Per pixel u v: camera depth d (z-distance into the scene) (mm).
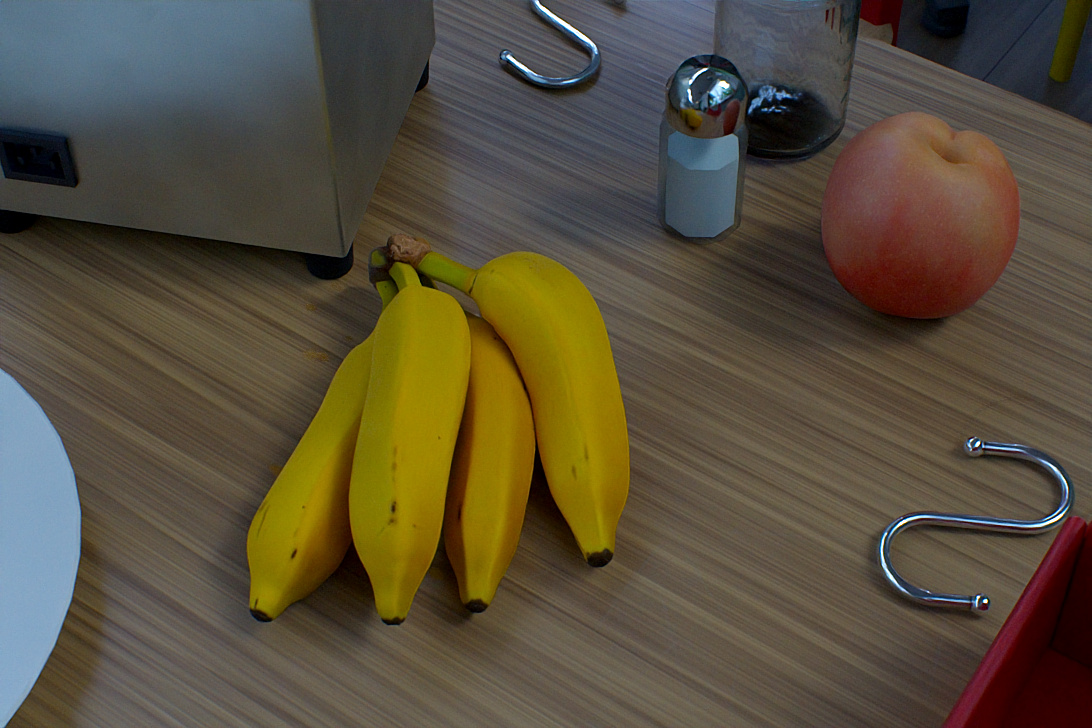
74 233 788
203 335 746
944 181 698
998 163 717
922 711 622
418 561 624
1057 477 687
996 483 691
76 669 635
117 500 686
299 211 738
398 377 646
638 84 858
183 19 679
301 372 731
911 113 727
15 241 785
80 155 741
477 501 650
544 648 640
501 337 700
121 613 651
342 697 627
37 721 620
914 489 689
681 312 754
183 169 735
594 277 769
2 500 671
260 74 691
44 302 759
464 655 638
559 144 828
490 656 638
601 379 680
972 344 741
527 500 686
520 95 853
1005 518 672
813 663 636
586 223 792
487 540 644
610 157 822
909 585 650
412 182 810
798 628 646
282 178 727
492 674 633
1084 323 749
